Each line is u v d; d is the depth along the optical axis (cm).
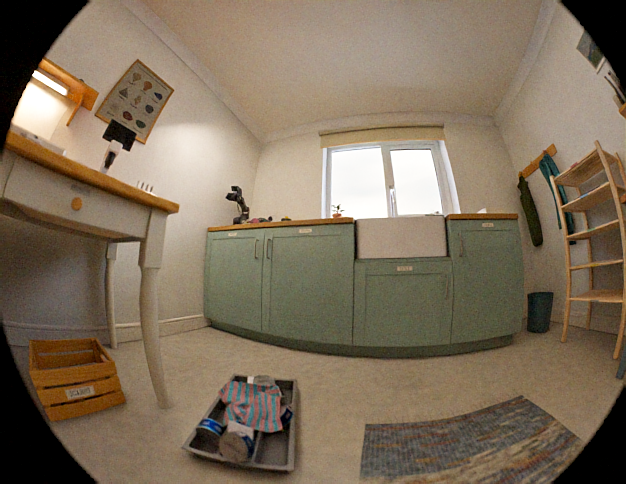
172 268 113.8
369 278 107.7
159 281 101.5
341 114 193.2
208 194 151.5
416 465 22.3
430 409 46.3
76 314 37.8
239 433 27.9
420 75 125.1
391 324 99.1
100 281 58.1
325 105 179.8
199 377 62.5
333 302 110.7
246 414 38.2
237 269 133.8
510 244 85.2
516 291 78.7
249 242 134.9
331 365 94.0
